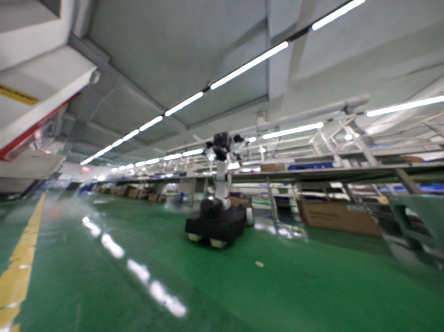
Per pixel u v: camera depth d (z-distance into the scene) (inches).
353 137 56.45
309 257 19.24
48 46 42.76
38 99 40.53
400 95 82.80
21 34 32.54
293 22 44.42
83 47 50.94
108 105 104.17
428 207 19.70
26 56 38.47
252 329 8.89
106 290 11.75
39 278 12.93
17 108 36.71
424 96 77.13
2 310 9.54
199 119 119.90
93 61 56.52
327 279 14.41
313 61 63.58
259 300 11.28
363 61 62.70
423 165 28.71
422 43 54.51
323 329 9.06
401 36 52.40
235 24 50.57
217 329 8.81
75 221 33.69
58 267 14.76
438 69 65.22
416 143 48.17
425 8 44.42
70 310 9.76
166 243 22.27
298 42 55.81
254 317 9.74
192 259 17.49
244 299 11.33
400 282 14.36
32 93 39.70
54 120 108.27
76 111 114.34
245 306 10.64
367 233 31.18
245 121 120.39
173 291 11.93
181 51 61.23
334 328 9.15
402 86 76.02
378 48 56.95
